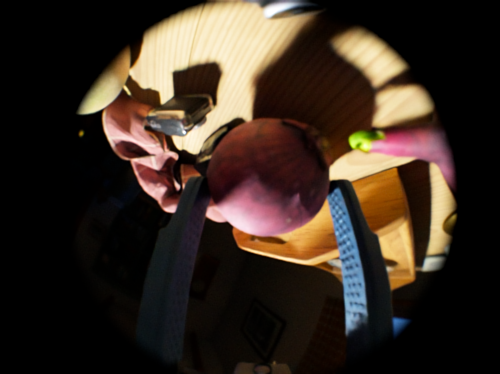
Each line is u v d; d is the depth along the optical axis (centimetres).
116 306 95.8
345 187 6.5
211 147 10.7
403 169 6.8
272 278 139.7
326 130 7.7
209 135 12.2
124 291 101.8
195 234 6.3
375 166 8.0
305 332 70.5
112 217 134.9
